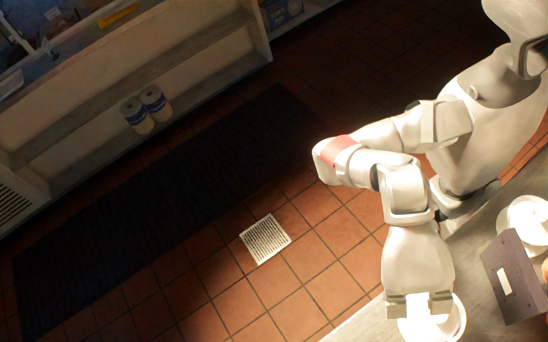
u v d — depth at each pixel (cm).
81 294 173.7
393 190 37.9
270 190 183.1
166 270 171.0
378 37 232.4
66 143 202.4
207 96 218.5
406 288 37.3
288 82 227.7
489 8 41.9
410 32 227.9
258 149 200.4
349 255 152.9
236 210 181.3
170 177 205.1
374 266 147.2
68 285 179.0
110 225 195.5
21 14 479.8
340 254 154.2
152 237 183.7
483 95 50.5
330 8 259.6
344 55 229.8
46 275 186.2
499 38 205.1
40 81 153.6
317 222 166.0
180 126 229.3
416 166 39.0
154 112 207.2
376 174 47.2
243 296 154.1
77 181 204.8
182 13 189.9
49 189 206.9
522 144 55.9
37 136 186.5
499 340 49.5
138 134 214.6
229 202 184.6
